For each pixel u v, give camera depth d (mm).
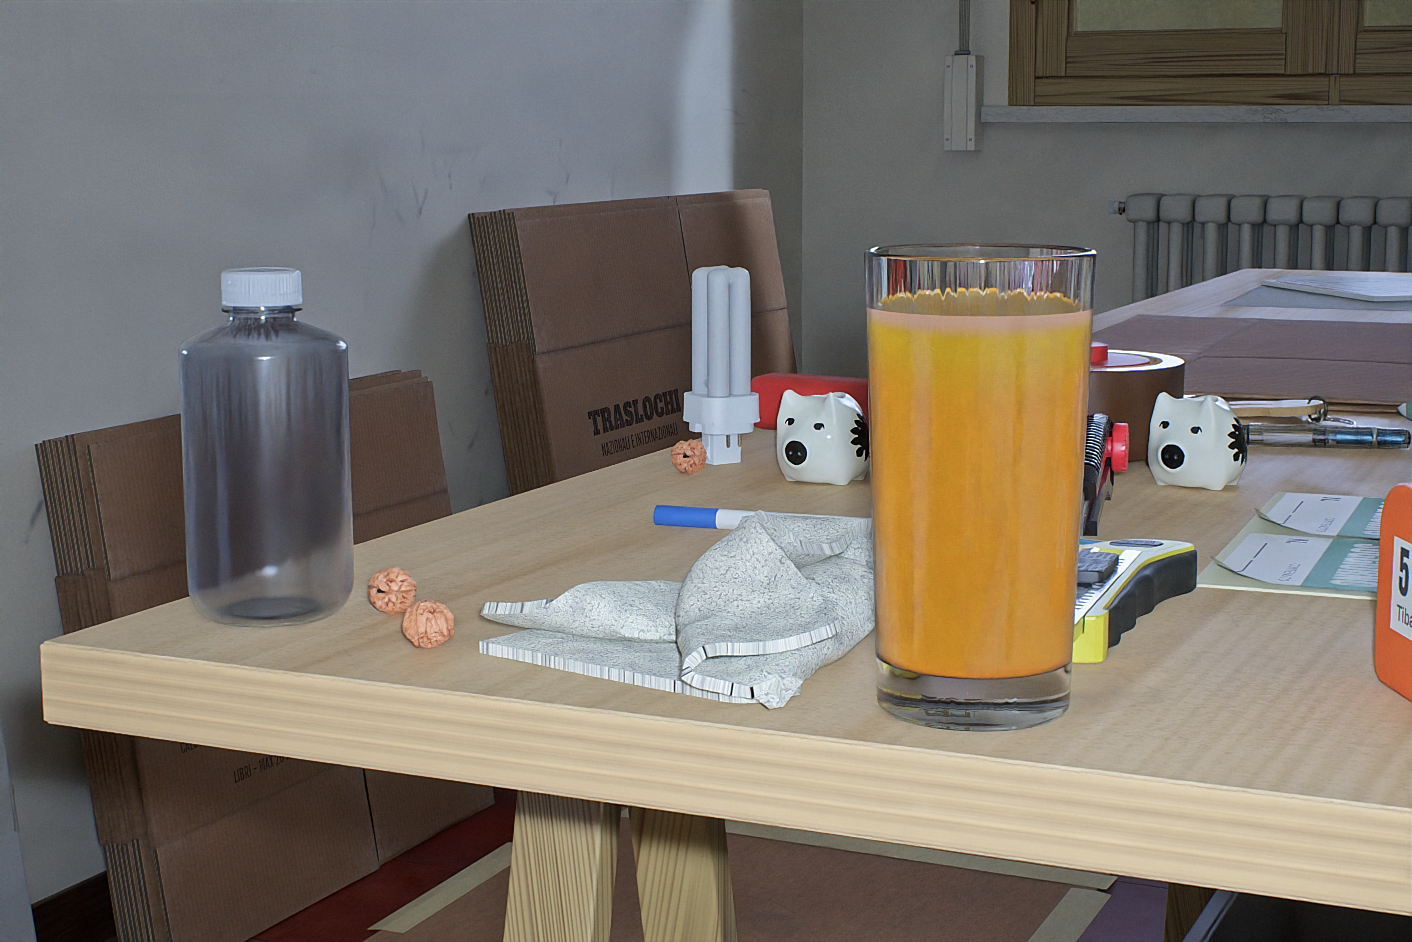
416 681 755
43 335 2455
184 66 2641
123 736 2465
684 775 708
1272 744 677
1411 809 616
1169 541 900
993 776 664
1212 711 714
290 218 2847
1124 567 850
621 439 3384
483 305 3239
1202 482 1114
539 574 925
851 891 2749
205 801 2556
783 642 725
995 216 4168
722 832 1143
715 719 707
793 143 4268
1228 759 662
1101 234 4089
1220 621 838
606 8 3565
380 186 3025
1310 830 627
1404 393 1422
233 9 2717
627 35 3635
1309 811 626
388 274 3056
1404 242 3791
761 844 2924
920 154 4212
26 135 2412
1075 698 730
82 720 809
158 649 800
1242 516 1049
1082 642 772
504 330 3231
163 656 791
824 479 1132
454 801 3007
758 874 2811
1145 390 1179
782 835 2957
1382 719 704
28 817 2483
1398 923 2031
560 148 3461
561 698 732
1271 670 765
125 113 2553
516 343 3217
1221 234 3913
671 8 3770
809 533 823
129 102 2558
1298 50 3892
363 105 2977
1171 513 1057
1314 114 3868
